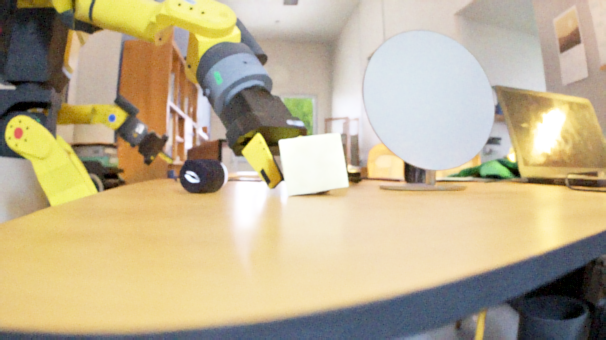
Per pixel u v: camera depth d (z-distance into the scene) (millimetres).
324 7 6778
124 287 77
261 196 386
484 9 3694
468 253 113
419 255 114
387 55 494
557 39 1898
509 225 166
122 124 1135
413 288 81
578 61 1696
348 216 219
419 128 489
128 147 2218
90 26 546
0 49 663
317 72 8914
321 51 8918
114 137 2200
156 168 2246
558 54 1928
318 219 206
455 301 86
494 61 4107
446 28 3492
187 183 406
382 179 943
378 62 492
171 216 210
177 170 2978
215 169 421
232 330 62
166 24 496
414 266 101
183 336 58
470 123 494
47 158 749
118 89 2223
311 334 69
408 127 489
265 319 65
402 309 78
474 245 125
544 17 2022
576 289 1642
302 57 8859
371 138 6060
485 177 1126
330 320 71
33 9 670
